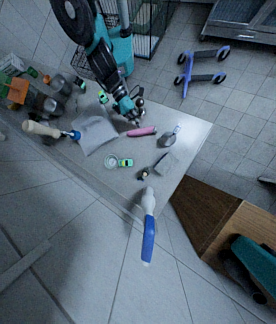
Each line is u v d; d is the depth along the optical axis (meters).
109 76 0.224
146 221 0.162
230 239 0.266
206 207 0.366
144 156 0.381
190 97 1.138
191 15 1.155
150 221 0.163
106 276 0.152
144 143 0.382
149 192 0.304
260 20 0.789
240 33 0.902
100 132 0.388
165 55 1.231
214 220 0.309
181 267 0.232
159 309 0.144
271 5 0.708
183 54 1.053
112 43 0.428
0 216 0.154
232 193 1.002
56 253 0.148
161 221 0.387
